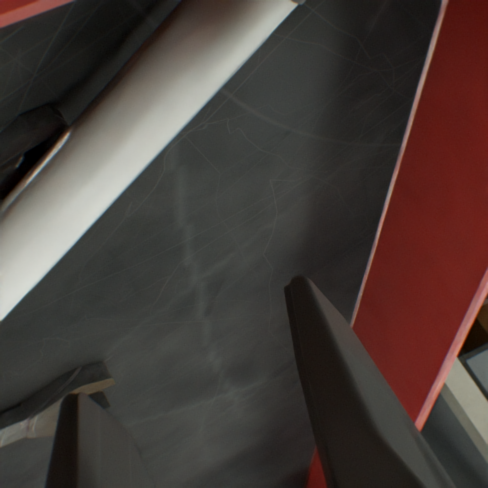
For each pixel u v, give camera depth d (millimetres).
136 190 257
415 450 145
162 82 203
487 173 273
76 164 212
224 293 323
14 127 214
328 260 342
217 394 384
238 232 298
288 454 482
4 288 224
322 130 278
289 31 238
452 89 271
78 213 216
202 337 340
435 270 319
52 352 299
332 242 333
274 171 282
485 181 275
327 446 127
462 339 327
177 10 203
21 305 272
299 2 200
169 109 206
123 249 275
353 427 126
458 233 298
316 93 263
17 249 219
